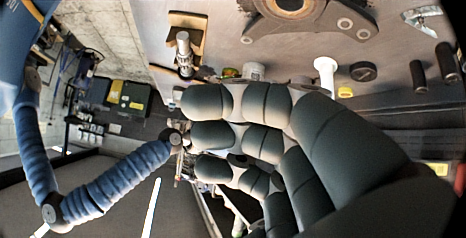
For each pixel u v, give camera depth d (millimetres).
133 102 3930
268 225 82
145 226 1457
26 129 172
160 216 1937
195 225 1921
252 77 408
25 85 183
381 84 289
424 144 152
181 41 261
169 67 545
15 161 913
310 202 53
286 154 88
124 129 4463
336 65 301
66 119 1860
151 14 248
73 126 3814
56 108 1845
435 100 109
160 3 217
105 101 3887
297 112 63
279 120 78
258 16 212
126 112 3861
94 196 244
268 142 99
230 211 1232
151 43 372
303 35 249
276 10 164
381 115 335
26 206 518
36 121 220
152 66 510
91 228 1065
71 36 1362
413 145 194
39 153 195
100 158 3694
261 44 321
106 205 264
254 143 103
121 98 3817
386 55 180
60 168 1964
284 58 358
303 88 71
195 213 2292
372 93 361
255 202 867
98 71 3258
